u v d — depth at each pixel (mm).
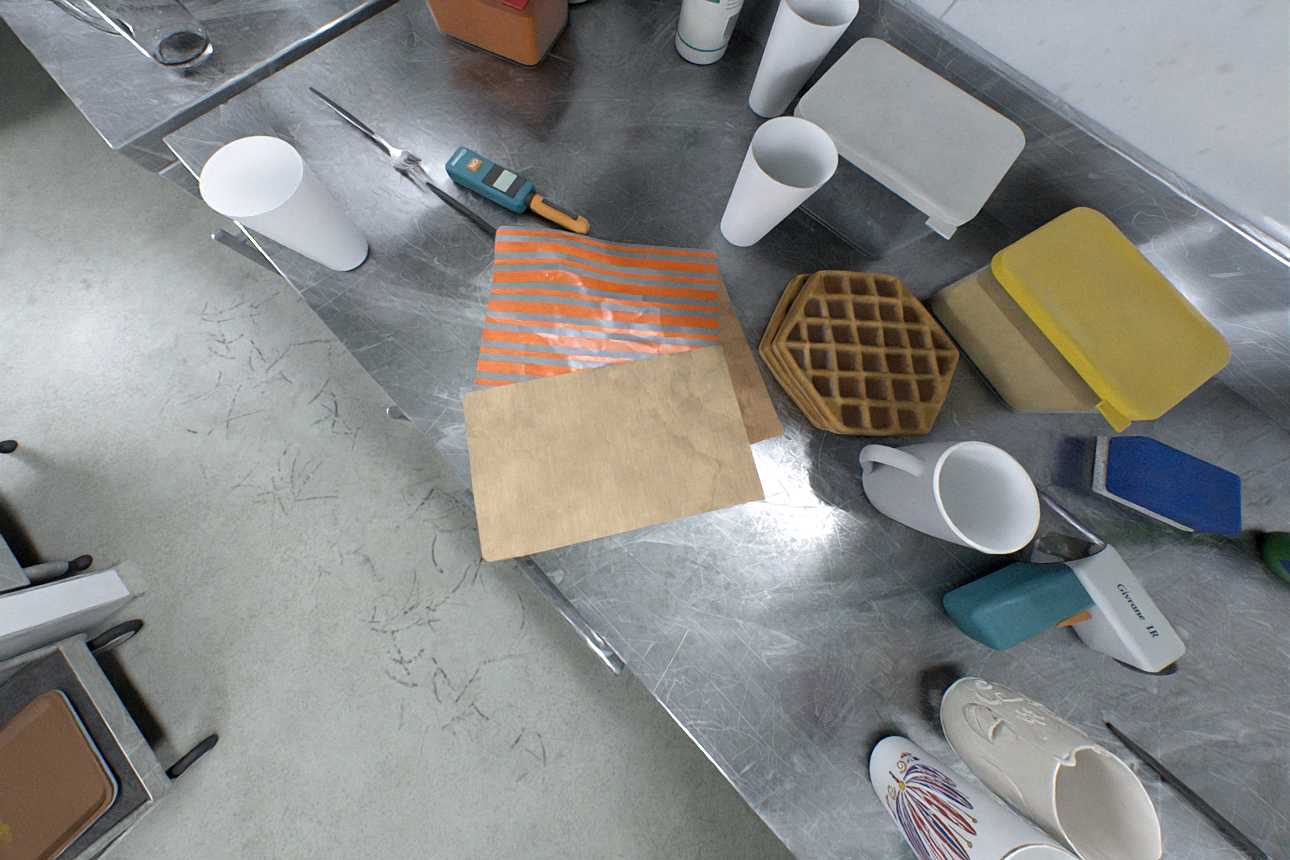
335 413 1175
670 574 312
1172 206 324
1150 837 214
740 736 286
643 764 980
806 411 343
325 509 1104
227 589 1040
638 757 984
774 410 351
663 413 343
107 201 1329
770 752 284
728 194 413
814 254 398
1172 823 284
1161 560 333
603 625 301
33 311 1216
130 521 1073
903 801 247
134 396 1162
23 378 1161
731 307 376
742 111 444
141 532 1067
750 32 469
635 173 415
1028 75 342
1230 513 312
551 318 360
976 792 231
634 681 1027
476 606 1057
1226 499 315
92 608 925
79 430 1129
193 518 1082
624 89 445
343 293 363
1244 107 278
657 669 294
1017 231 415
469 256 379
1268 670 314
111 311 1227
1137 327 294
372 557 1077
